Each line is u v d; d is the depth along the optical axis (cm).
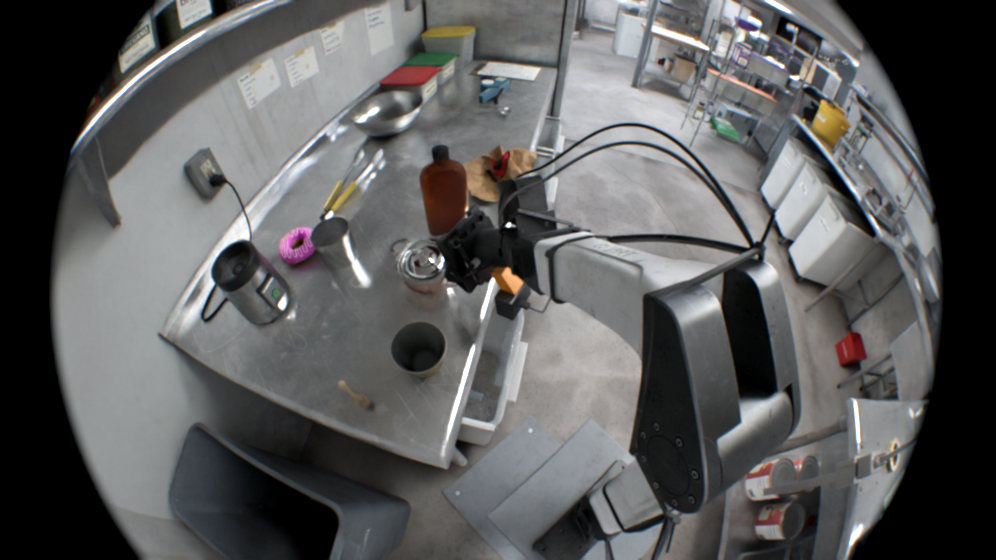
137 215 40.0
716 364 12.2
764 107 222.0
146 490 38.4
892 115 82.6
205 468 56.3
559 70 146.9
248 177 72.5
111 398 33.8
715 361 12.2
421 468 120.3
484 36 138.5
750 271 14.0
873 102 99.2
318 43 78.6
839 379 136.2
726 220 213.2
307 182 83.7
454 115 105.2
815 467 75.6
